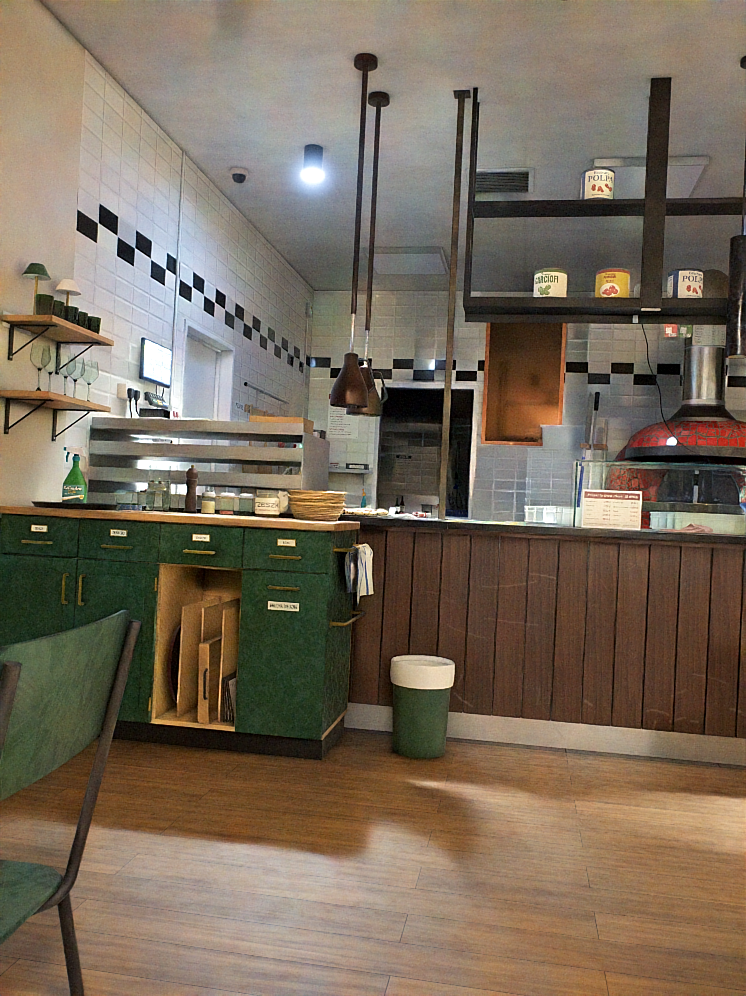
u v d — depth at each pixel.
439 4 3.488
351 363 3.895
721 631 3.490
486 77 4.057
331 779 3.044
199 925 1.961
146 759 3.170
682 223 5.920
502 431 7.956
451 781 3.087
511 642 3.635
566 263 6.996
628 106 4.274
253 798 2.812
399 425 11.722
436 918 2.050
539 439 7.896
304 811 2.716
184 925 1.958
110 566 3.355
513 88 4.149
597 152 4.832
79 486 3.815
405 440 11.703
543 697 3.608
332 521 3.512
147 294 4.732
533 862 2.407
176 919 1.984
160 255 4.872
